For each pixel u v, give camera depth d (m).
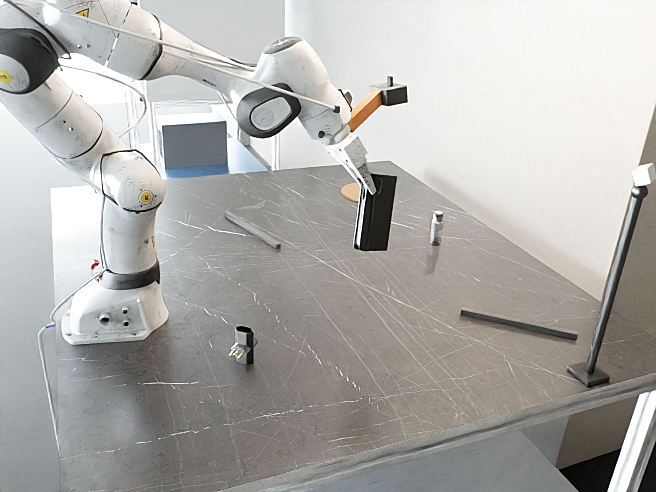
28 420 2.129
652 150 1.575
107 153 1.217
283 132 4.276
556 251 1.888
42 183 4.104
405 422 1.139
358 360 1.302
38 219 3.596
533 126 1.909
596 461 2.088
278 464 1.033
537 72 1.863
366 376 1.255
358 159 1.143
